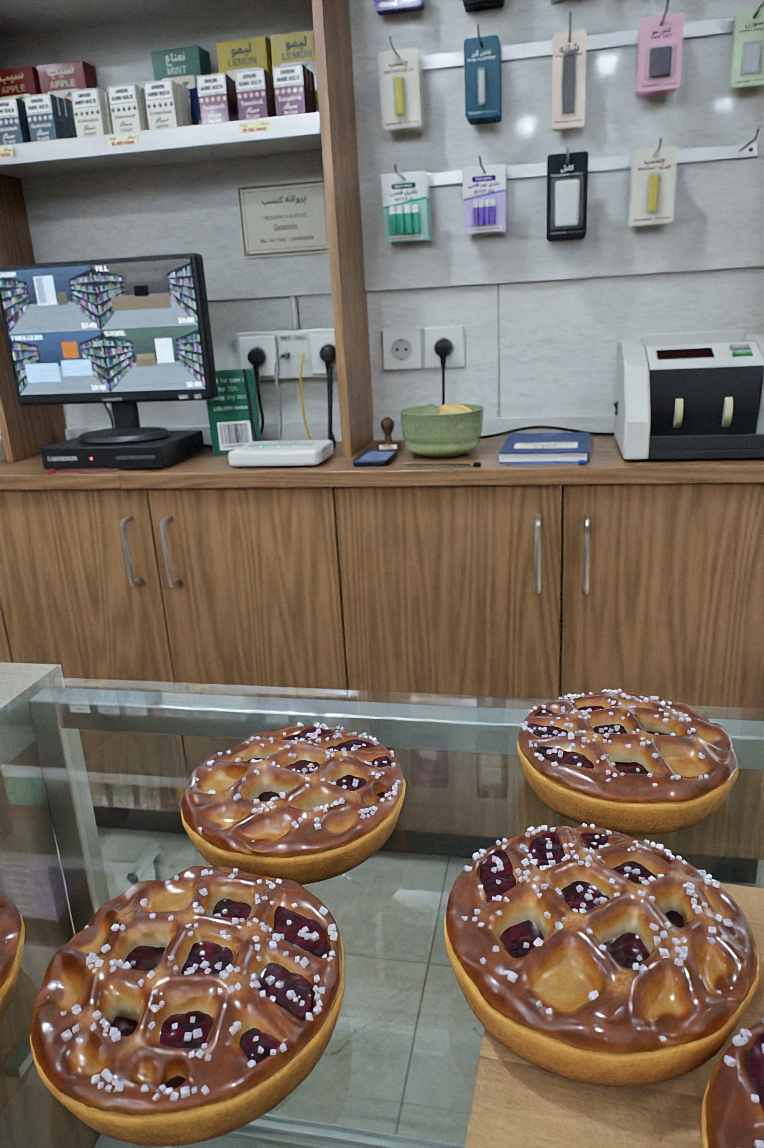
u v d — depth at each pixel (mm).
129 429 1688
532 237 1627
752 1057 241
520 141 1579
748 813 1558
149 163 1704
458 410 1536
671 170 1485
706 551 1423
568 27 1507
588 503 1439
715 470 1365
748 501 1384
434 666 1597
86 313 1613
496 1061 275
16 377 1686
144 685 1749
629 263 1606
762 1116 225
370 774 401
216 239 1753
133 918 311
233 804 381
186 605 1668
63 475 1617
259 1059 257
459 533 1504
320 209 1685
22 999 588
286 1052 259
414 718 528
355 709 544
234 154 1656
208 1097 247
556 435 1628
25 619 1759
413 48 1506
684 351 1456
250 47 1568
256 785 397
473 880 317
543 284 1661
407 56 1513
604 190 1576
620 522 1438
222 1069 252
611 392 1698
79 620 1732
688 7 1462
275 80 1460
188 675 1719
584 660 1530
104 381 1649
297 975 287
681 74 1494
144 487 1588
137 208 1767
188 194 1737
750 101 1486
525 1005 263
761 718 1496
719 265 1576
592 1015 257
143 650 1722
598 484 1412
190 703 585
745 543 1406
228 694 1713
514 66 1543
